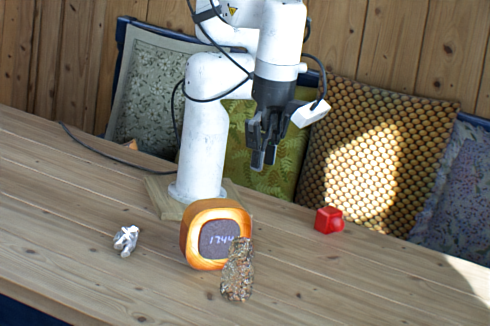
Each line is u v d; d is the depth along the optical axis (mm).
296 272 2337
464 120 3178
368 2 3333
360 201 3187
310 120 2071
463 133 3165
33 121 2977
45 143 2845
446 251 3062
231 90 2488
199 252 2280
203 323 2105
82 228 2423
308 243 2472
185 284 2240
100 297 2155
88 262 2282
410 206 3144
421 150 3125
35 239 2350
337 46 3408
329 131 3230
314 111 2078
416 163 3128
